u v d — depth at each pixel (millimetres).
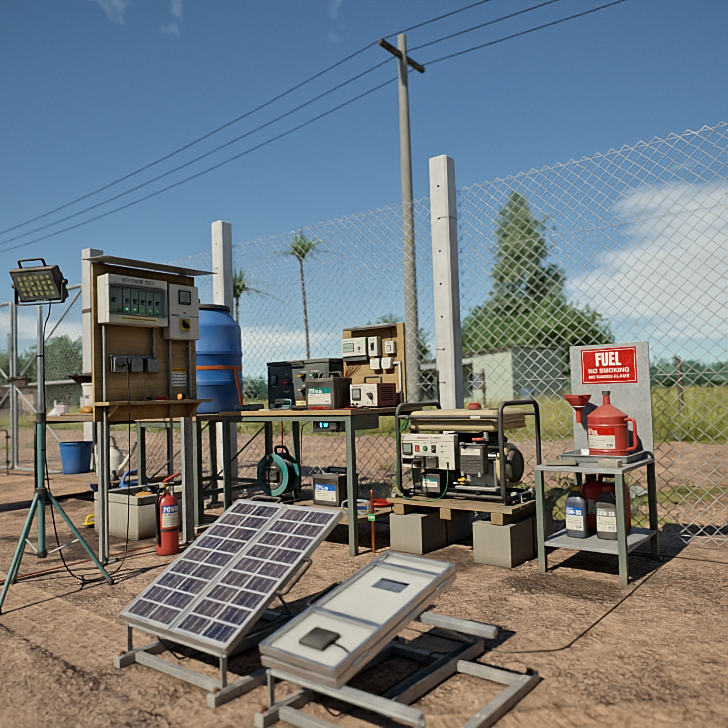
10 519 4535
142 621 1912
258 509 2269
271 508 2245
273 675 1590
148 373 3457
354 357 3786
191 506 3604
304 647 1593
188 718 1617
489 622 2222
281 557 1965
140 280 3328
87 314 6273
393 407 3498
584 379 3182
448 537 3383
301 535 2033
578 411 3076
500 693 1635
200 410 4166
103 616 2410
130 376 3372
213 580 1974
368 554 3210
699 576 2677
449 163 3862
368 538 3579
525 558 2997
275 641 1637
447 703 1654
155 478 4922
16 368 7348
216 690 1681
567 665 1858
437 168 3859
